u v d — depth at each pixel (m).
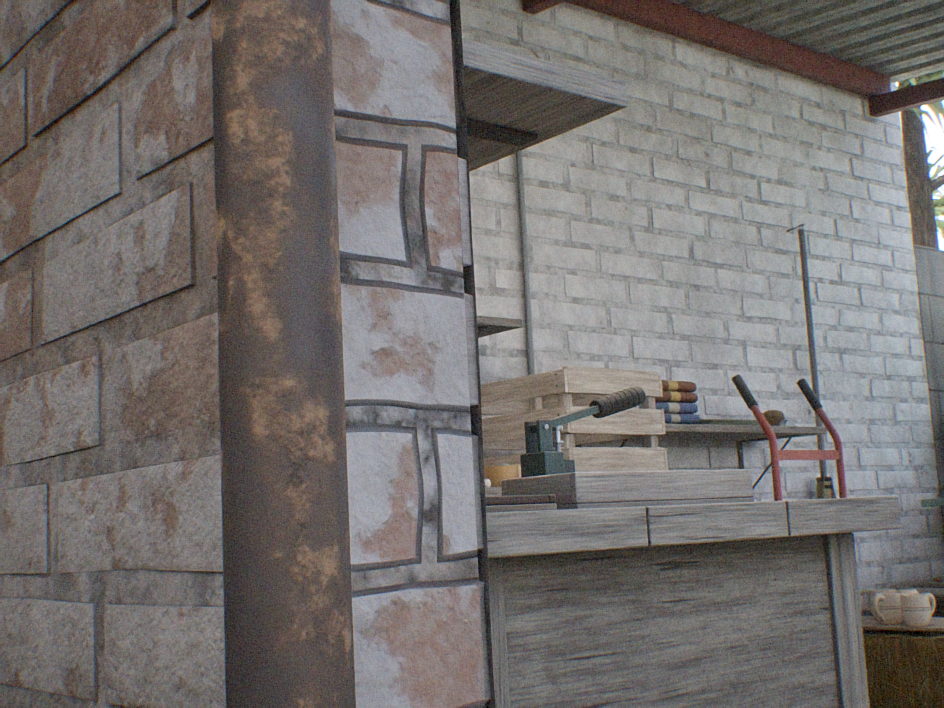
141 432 0.859
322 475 0.561
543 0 3.933
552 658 0.874
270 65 0.580
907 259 5.282
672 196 4.355
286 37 0.585
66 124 1.011
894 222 5.258
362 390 0.738
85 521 0.926
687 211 4.403
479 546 0.782
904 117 9.725
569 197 4.026
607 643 0.910
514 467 2.831
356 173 0.758
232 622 0.554
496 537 0.813
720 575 1.001
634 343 4.121
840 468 3.978
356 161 0.760
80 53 0.981
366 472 0.731
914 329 5.240
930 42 4.879
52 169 1.020
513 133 1.026
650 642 0.939
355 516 0.722
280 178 0.573
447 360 0.783
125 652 0.857
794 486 4.559
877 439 4.944
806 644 1.058
